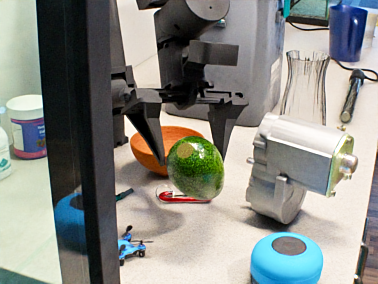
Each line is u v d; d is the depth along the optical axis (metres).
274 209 0.744
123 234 0.714
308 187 0.708
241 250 0.720
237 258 0.704
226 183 0.886
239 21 1.015
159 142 0.675
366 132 1.080
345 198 0.843
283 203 0.737
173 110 1.137
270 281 0.617
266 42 1.030
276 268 0.612
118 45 0.938
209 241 0.739
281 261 0.615
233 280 0.662
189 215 0.798
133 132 1.065
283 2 1.113
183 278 0.666
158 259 0.701
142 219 0.787
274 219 0.789
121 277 0.665
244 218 0.791
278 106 1.202
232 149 1.001
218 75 1.072
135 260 0.698
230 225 0.775
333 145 0.681
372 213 2.501
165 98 0.699
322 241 0.737
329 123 1.119
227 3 0.671
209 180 0.665
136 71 1.417
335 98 1.257
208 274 0.673
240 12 1.008
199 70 0.701
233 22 1.020
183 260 0.699
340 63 1.500
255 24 1.008
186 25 0.672
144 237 0.745
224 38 1.039
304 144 0.698
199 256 0.708
